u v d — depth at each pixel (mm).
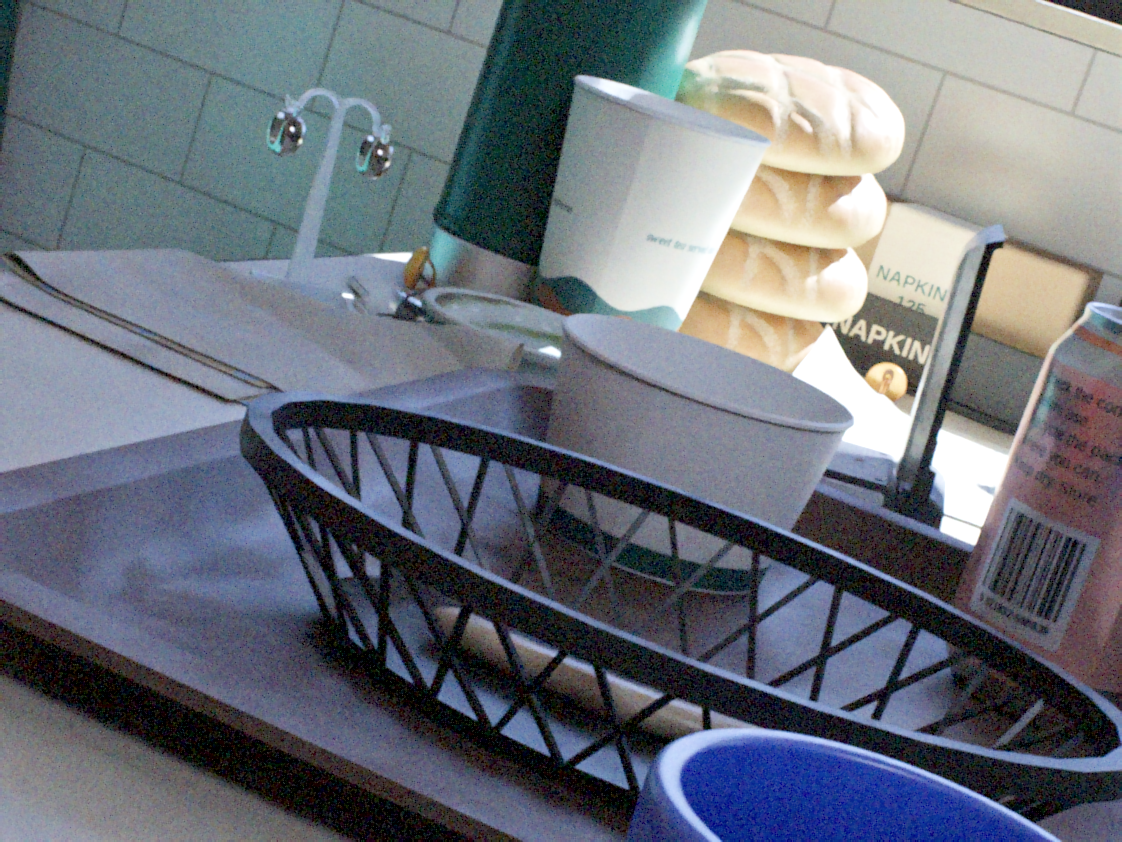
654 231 985
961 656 605
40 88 1560
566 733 556
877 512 820
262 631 563
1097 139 1298
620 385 703
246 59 1499
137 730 489
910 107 1337
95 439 681
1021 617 686
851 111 1087
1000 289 1224
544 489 738
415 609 609
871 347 1231
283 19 1486
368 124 1470
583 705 570
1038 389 697
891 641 738
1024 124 1313
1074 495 677
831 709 494
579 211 993
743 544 636
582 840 451
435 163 1454
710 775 376
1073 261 1249
